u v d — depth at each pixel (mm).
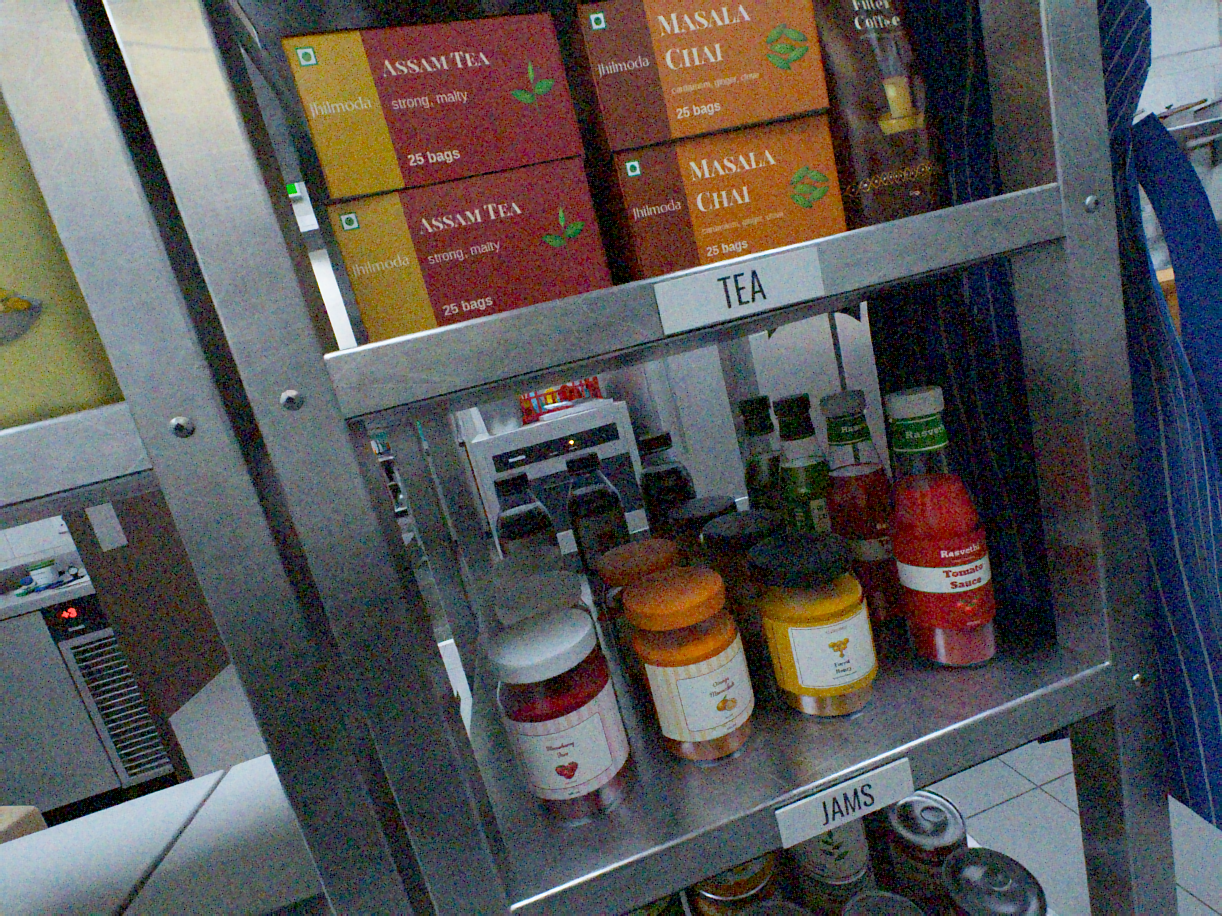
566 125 291
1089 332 321
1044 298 333
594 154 331
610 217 334
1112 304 321
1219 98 2953
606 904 306
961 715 347
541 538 633
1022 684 360
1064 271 317
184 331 231
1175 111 2776
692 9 294
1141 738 368
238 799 660
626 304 268
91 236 221
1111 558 344
